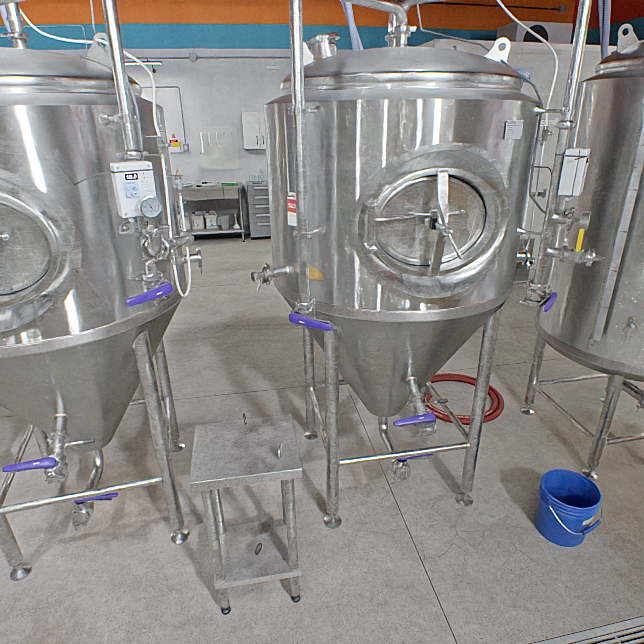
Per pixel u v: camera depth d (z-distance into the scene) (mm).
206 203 7770
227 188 7182
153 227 1379
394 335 1783
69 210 1413
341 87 1513
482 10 7323
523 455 2731
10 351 1470
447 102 1407
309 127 1549
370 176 1513
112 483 2555
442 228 1542
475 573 2021
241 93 7198
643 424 2982
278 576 1816
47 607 1884
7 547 1932
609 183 2056
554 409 3157
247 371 3692
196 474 1563
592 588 1937
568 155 1578
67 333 1524
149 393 1855
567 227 1673
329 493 2193
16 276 1487
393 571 2038
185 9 6617
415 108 1410
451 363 3773
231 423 1826
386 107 1418
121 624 1822
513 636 1762
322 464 2688
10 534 1931
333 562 2085
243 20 6805
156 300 1607
